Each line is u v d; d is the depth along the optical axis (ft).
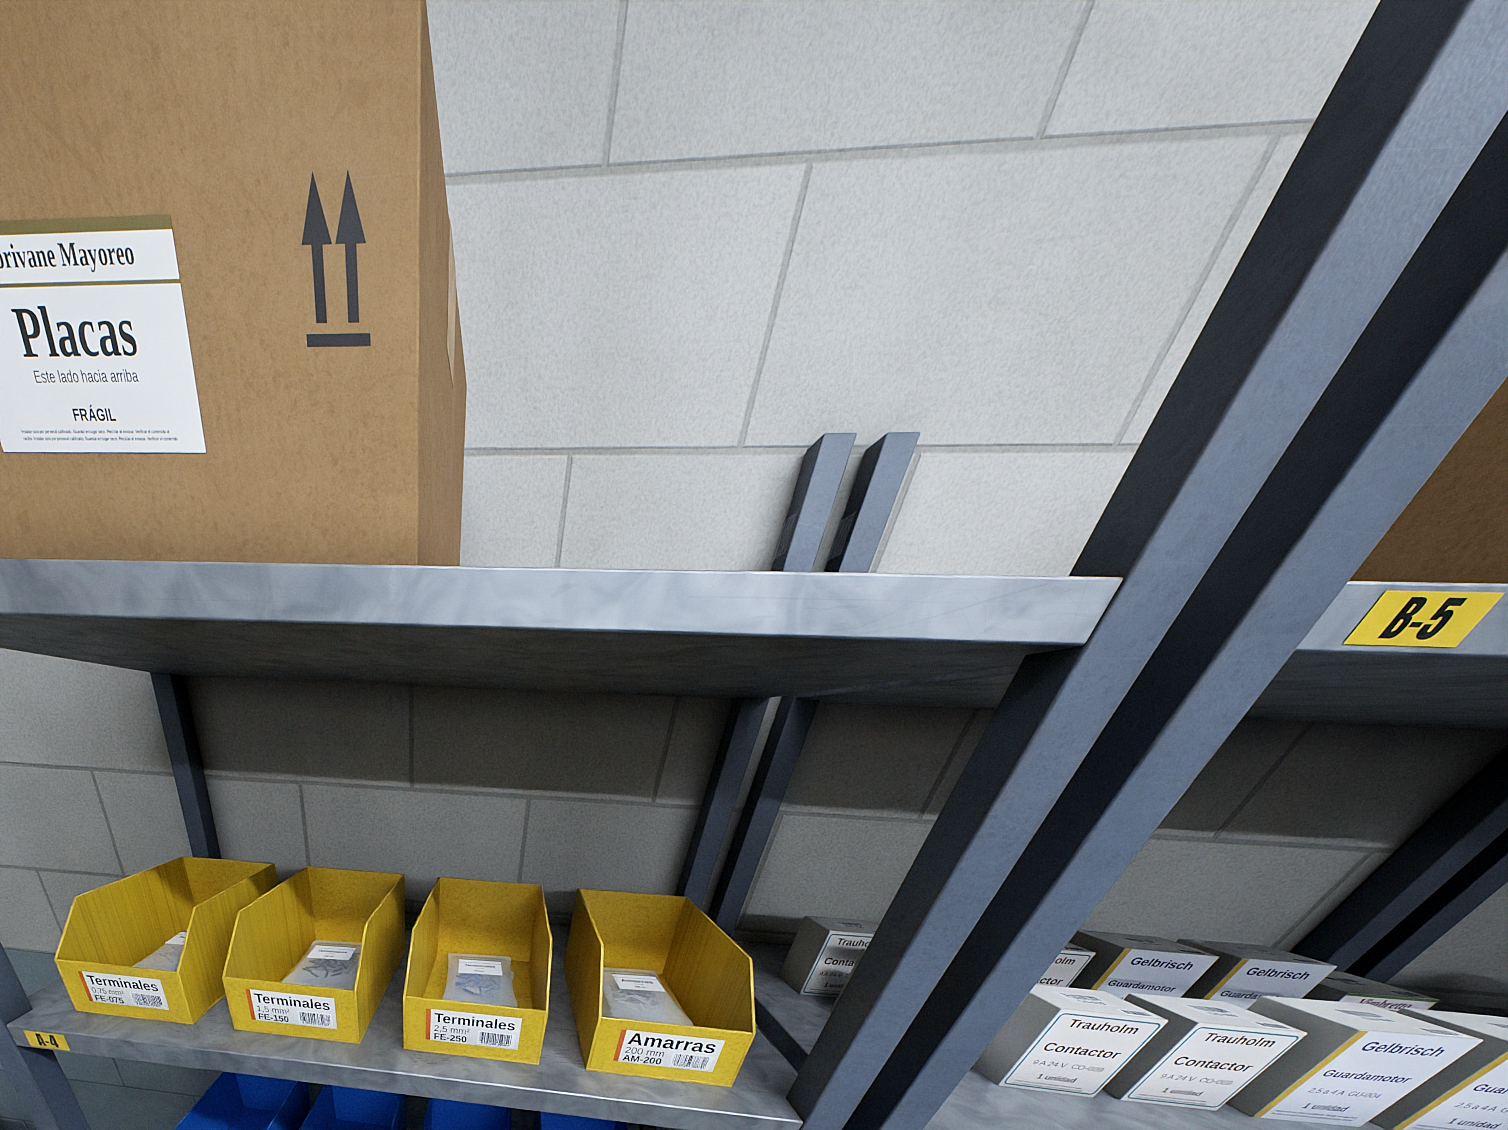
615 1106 1.444
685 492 1.798
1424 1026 1.352
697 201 1.481
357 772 2.459
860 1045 1.225
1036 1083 1.543
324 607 0.920
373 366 0.900
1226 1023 1.380
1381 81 0.562
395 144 0.776
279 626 0.982
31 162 0.827
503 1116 2.757
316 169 0.796
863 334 1.564
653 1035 1.445
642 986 1.789
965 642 0.825
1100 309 1.480
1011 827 0.943
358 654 1.323
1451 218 0.615
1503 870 1.936
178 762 2.436
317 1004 1.558
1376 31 0.569
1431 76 0.533
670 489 1.800
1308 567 0.724
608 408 1.719
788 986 2.150
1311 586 0.733
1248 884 2.180
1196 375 0.698
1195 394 0.697
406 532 1.013
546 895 2.649
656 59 1.373
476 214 1.548
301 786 2.532
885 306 1.531
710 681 1.531
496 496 1.873
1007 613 0.798
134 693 2.413
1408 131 0.550
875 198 1.437
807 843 2.341
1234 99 1.290
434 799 2.474
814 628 0.840
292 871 2.782
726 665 1.195
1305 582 0.732
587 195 1.502
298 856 2.730
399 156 0.781
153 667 1.990
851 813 2.252
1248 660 0.783
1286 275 0.621
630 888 2.567
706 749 2.202
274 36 0.739
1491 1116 1.390
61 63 0.774
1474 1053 1.344
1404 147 0.555
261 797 2.590
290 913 2.012
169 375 0.936
